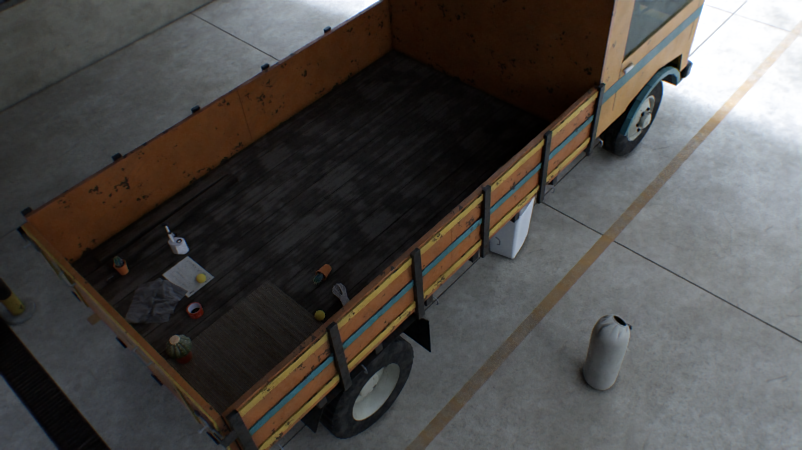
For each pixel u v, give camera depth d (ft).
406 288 13.163
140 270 15.117
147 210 16.307
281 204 16.233
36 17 24.170
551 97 17.038
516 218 15.800
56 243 14.852
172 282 14.821
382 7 19.151
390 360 14.485
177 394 12.468
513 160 14.269
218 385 13.011
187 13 28.654
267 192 16.544
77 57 25.989
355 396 14.033
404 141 17.495
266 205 16.243
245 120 17.296
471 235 14.361
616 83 16.942
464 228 13.936
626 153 20.708
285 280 14.653
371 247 15.130
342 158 17.206
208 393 12.909
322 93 18.981
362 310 12.342
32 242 14.080
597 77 15.667
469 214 13.798
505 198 14.675
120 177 15.283
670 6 18.629
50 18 24.549
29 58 24.665
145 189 15.965
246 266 14.994
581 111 15.669
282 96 17.873
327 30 18.147
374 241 15.244
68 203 14.604
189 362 13.403
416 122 17.981
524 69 17.112
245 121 17.312
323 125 18.154
